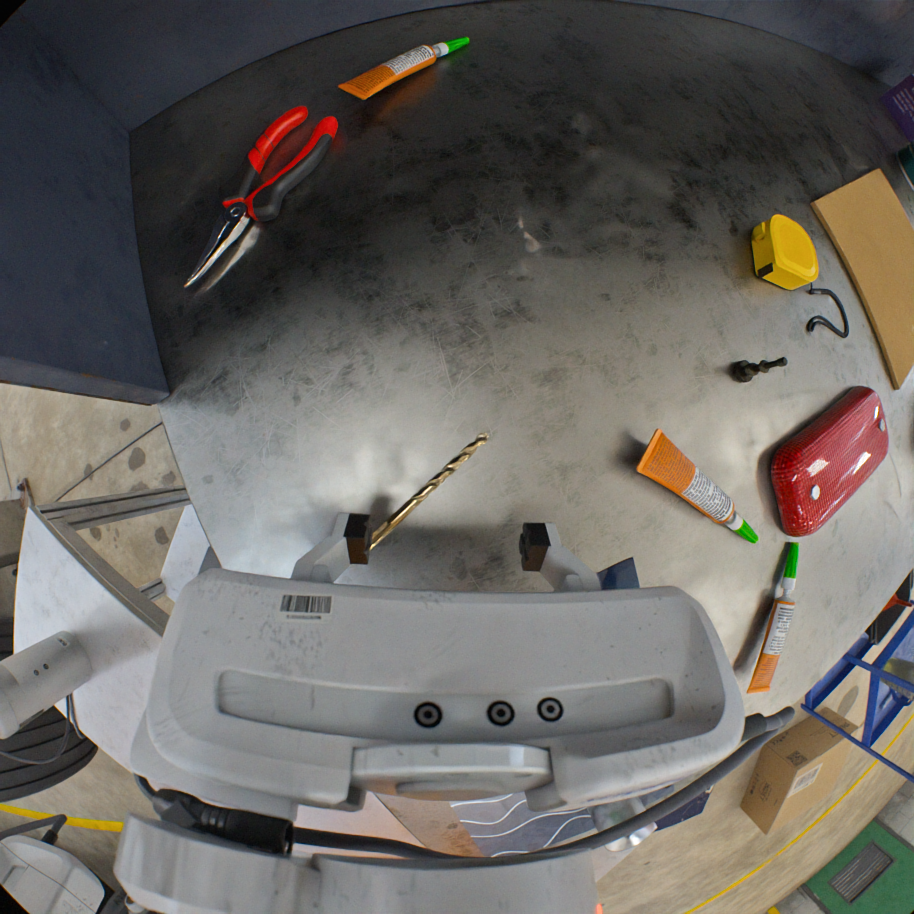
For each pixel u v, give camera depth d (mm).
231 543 210
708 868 1249
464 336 222
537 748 84
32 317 96
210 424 208
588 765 77
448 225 220
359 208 215
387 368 218
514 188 223
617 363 230
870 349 257
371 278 216
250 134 205
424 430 220
